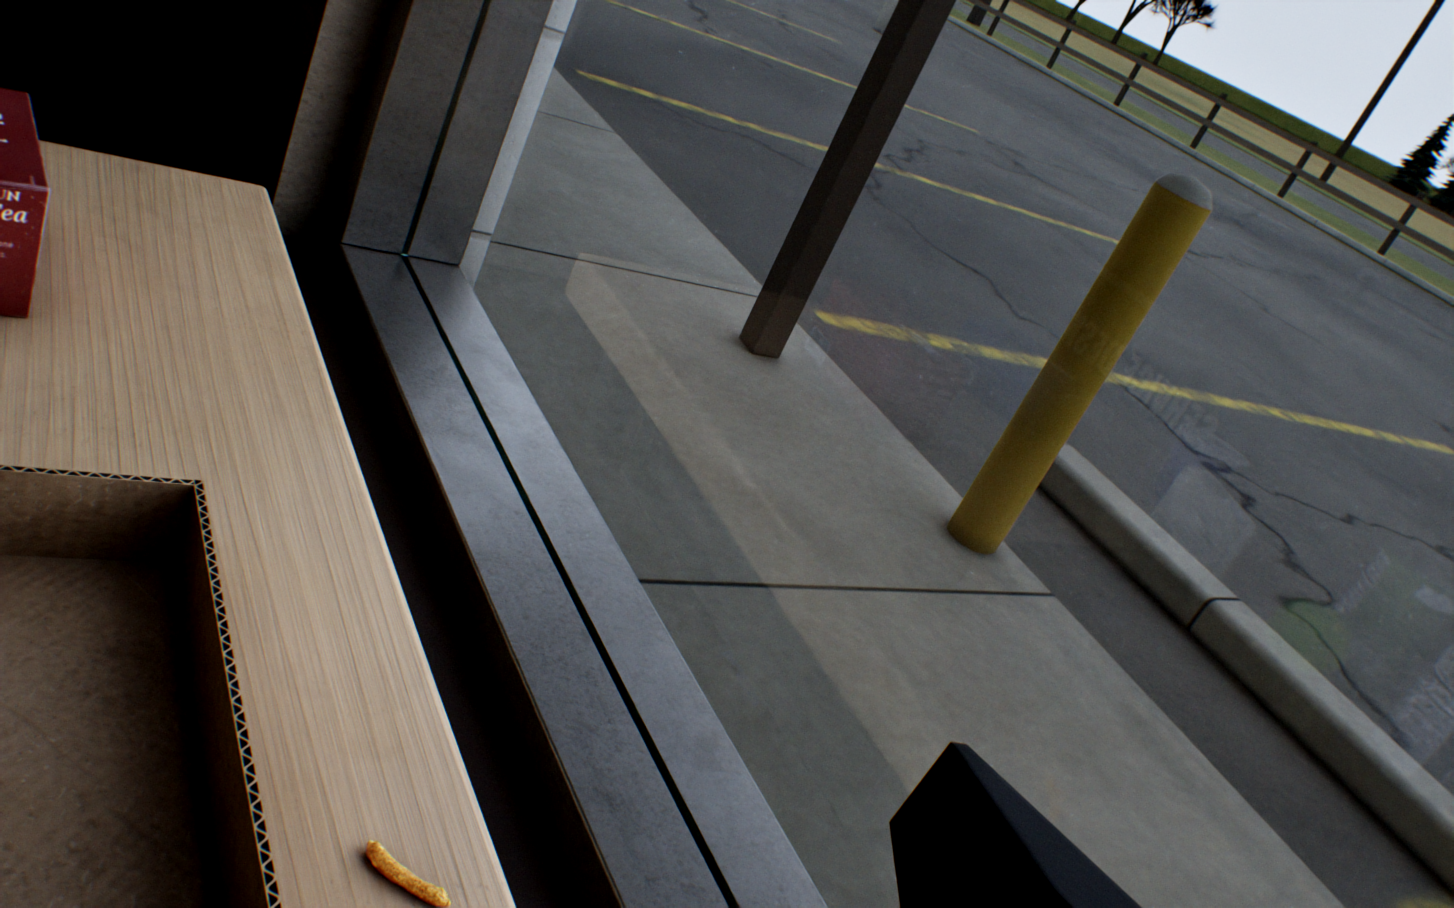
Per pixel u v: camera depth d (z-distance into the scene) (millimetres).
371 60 962
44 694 406
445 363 887
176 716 423
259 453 593
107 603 455
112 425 563
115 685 423
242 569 516
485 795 584
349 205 980
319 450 618
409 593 693
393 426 830
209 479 559
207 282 720
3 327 593
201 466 565
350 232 990
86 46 2255
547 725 599
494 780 595
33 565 455
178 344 648
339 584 534
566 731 601
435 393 842
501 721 635
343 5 926
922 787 91
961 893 84
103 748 398
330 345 904
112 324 637
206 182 844
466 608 692
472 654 671
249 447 594
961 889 84
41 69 2244
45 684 410
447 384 860
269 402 636
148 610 461
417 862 422
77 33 2235
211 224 790
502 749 616
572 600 699
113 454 545
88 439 547
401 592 549
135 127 1893
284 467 592
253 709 451
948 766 89
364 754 455
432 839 434
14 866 349
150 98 1773
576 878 555
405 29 911
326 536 560
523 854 562
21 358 578
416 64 930
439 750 473
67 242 692
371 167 965
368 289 940
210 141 1287
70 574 459
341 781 439
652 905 527
